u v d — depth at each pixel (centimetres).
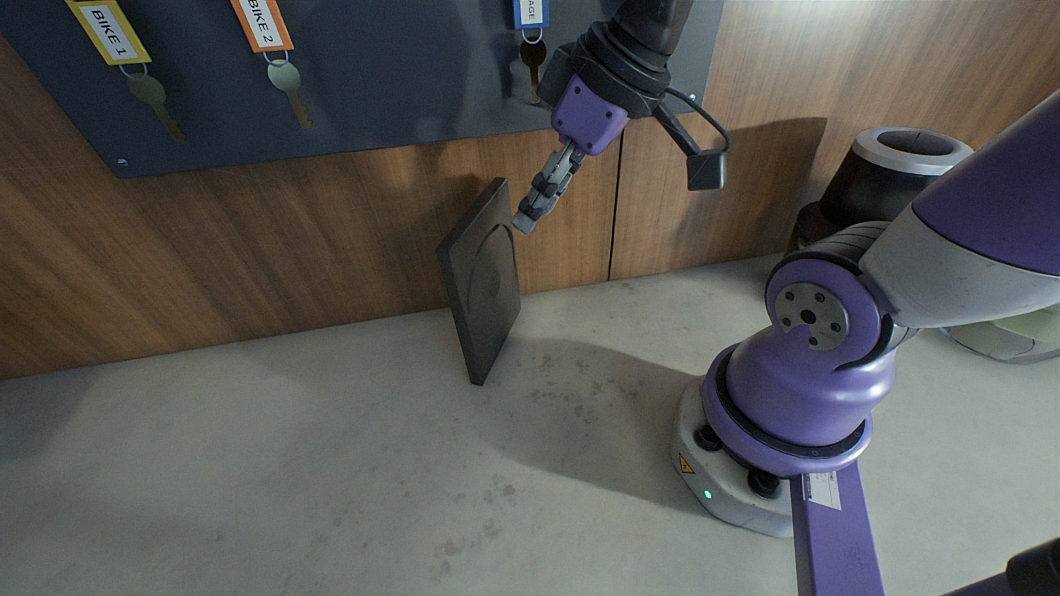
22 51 29.9
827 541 26.2
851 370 24.7
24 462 42.4
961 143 40.1
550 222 50.5
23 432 45.0
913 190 39.3
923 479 37.4
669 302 55.7
